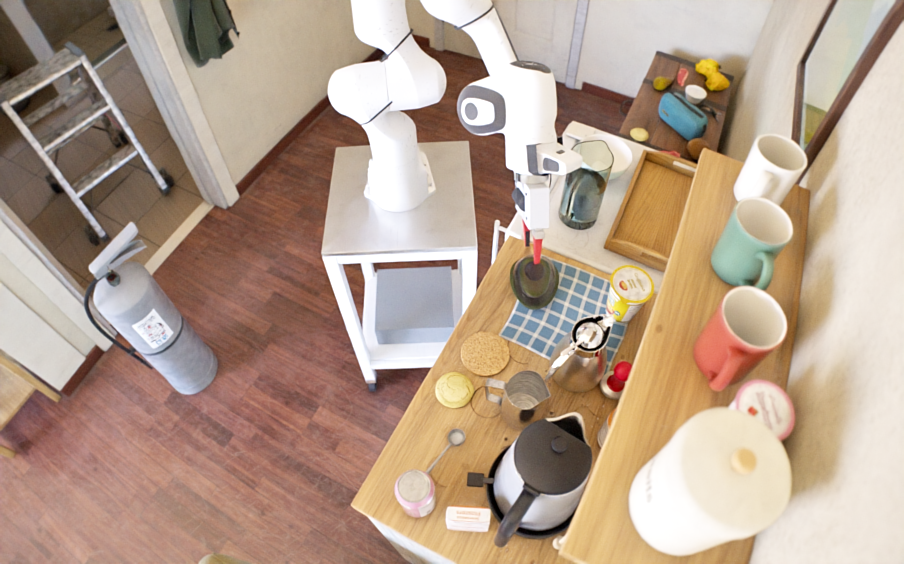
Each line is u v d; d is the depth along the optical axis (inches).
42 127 117.61
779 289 26.45
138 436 73.57
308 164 105.00
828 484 16.04
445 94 116.81
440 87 43.90
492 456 38.90
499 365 42.75
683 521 16.32
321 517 67.78
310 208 98.31
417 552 44.78
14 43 109.15
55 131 83.04
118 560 63.31
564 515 33.19
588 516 20.53
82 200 101.89
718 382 20.98
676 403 23.14
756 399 20.31
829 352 20.18
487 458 38.83
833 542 14.26
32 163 109.81
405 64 42.04
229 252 92.91
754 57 85.09
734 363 20.53
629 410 23.04
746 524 14.92
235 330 83.95
